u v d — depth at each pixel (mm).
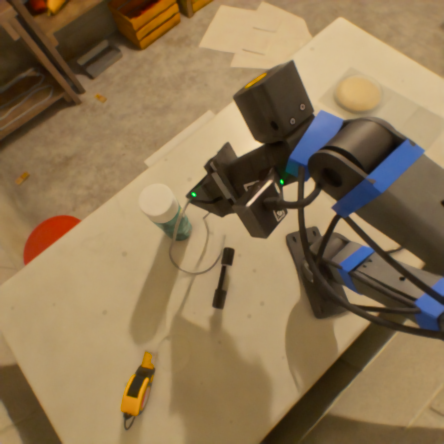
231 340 523
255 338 521
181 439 480
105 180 1641
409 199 198
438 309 265
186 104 1769
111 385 515
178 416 491
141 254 590
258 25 1919
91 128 1768
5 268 1081
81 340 545
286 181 313
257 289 549
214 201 355
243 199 241
